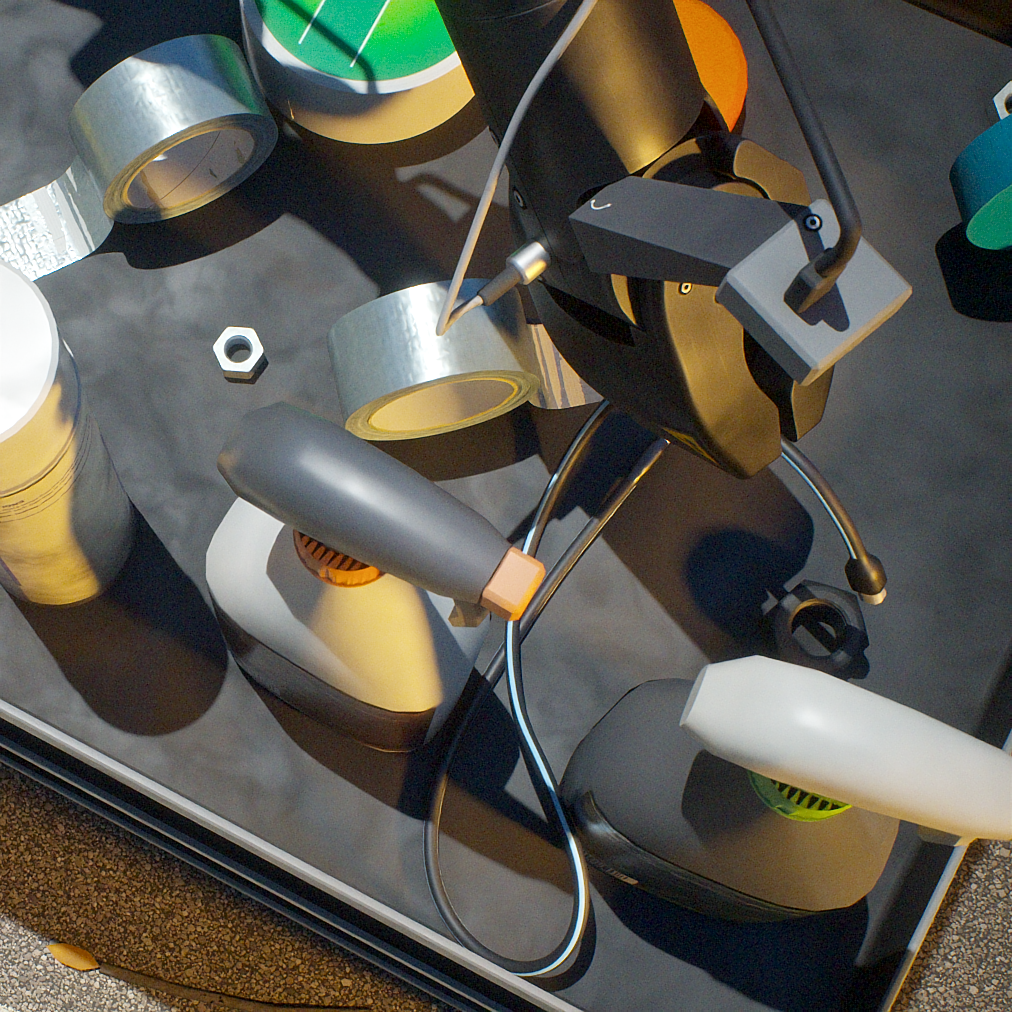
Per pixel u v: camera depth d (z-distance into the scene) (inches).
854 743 19.99
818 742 20.06
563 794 29.37
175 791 31.33
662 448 31.31
